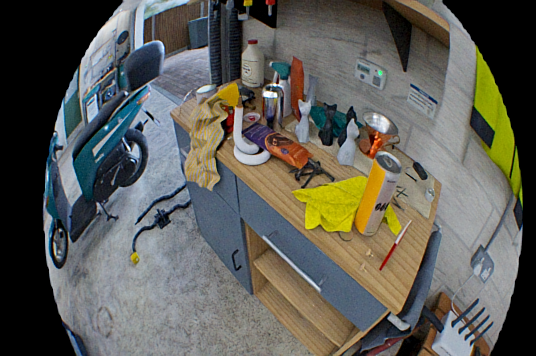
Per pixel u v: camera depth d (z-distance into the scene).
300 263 0.561
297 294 0.833
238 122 0.524
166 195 1.575
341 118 0.699
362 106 0.736
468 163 0.483
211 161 0.629
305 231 0.476
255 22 0.843
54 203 0.665
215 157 0.642
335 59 0.706
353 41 0.609
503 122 0.213
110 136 1.102
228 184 0.659
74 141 2.558
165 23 4.225
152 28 3.929
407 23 0.366
